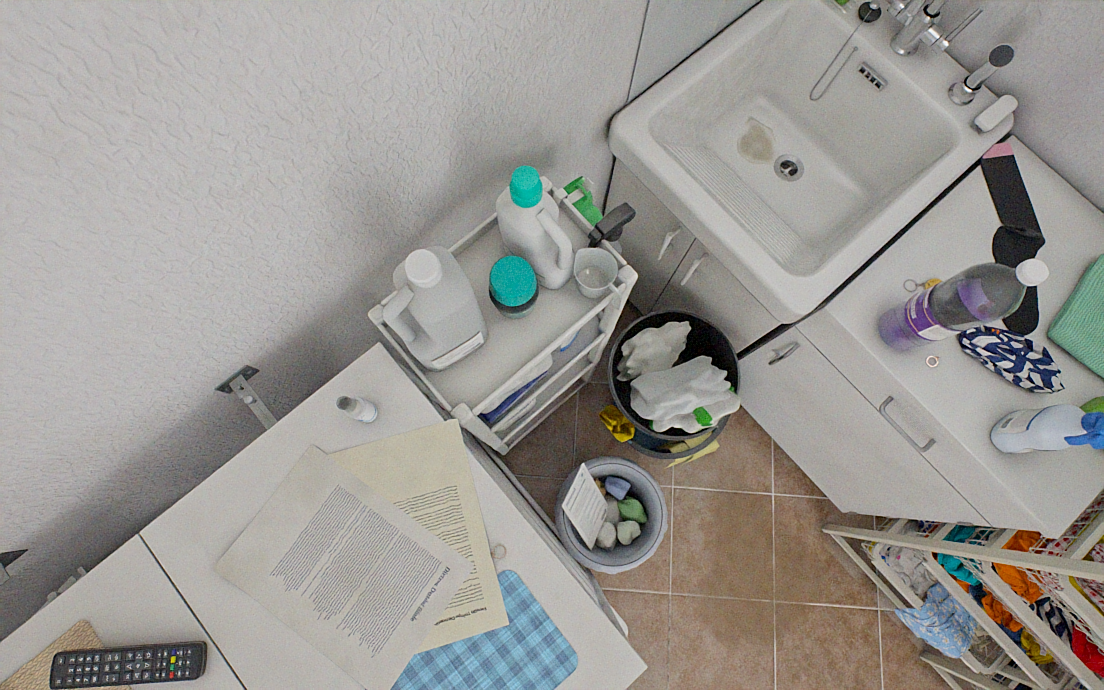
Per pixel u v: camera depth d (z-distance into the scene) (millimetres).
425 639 813
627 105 1165
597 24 872
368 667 805
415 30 633
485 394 936
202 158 571
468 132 858
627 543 1607
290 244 773
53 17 398
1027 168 1184
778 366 1466
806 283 1083
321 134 656
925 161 1242
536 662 808
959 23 1146
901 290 1124
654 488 1576
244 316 829
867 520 1861
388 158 775
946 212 1161
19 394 647
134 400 803
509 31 743
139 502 1055
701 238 1161
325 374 1184
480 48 730
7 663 802
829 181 1448
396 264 1025
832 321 1127
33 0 383
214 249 681
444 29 661
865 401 1251
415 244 1016
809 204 1434
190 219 621
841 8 1214
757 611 1798
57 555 997
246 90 546
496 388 939
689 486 1878
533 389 1261
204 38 481
